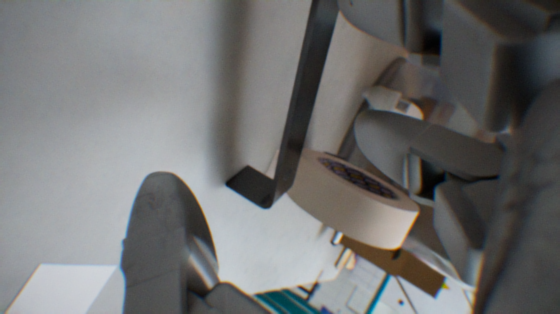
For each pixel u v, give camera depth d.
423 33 0.096
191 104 0.182
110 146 0.150
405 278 0.910
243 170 0.266
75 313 0.181
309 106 0.210
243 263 0.377
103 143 0.146
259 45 0.210
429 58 0.097
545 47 0.060
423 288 0.878
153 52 0.146
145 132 0.163
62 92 0.121
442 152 0.117
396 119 0.136
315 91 0.207
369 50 0.405
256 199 0.246
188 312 0.069
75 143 0.135
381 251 0.948
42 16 0.106
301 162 0.323
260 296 1.867
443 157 0.115
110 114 0.142
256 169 0.291
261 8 0.194
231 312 0.066
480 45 0.066
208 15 0.163
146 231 0.084
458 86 0.079
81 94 0.128
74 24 0.114
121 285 0.205
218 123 0.211
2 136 0.112
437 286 0.862
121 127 0.150
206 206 0.247
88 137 0.139
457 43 0.074
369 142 0.140
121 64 0.136
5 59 0.103
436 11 0.094
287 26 0.227
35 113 0.117
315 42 0.176
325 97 0.353
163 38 0.147
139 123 0.158
